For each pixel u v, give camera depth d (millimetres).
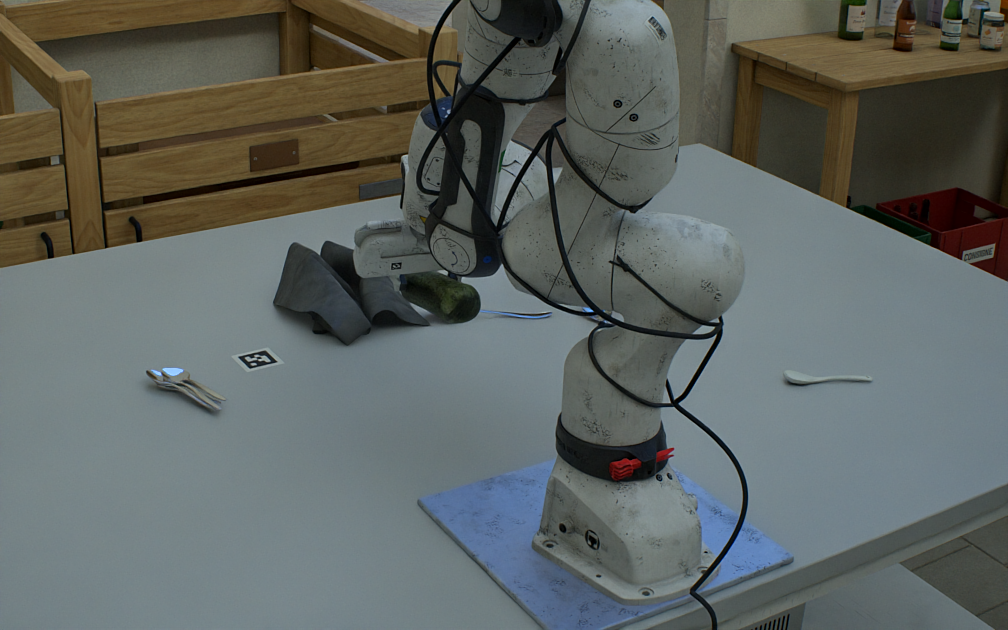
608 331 1497
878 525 1601
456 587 1497
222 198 2630
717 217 2547
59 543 1563
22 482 1683
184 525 1603
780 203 2621
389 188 2797
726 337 2077
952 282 2274
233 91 2562
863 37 4251
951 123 4769
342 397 1898
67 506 1636
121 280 2264
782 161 4426
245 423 1829
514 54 1426
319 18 3342
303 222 2510
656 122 1291
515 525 1593
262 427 1820
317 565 1533
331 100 2666
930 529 1630
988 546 3065
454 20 6851
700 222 1413
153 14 3202
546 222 1411
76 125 2443
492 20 1289
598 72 1264
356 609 1459
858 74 3821
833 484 1688
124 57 3268
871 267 2332
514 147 1622
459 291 1781
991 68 4018
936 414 1851
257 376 1954
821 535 1584
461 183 1519
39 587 1483
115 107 2462
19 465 1720
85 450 1758
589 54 1263
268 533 1591
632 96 1268
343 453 1760
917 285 2262
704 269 1382
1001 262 4440
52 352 2017
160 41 3297
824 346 2048
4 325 2101
